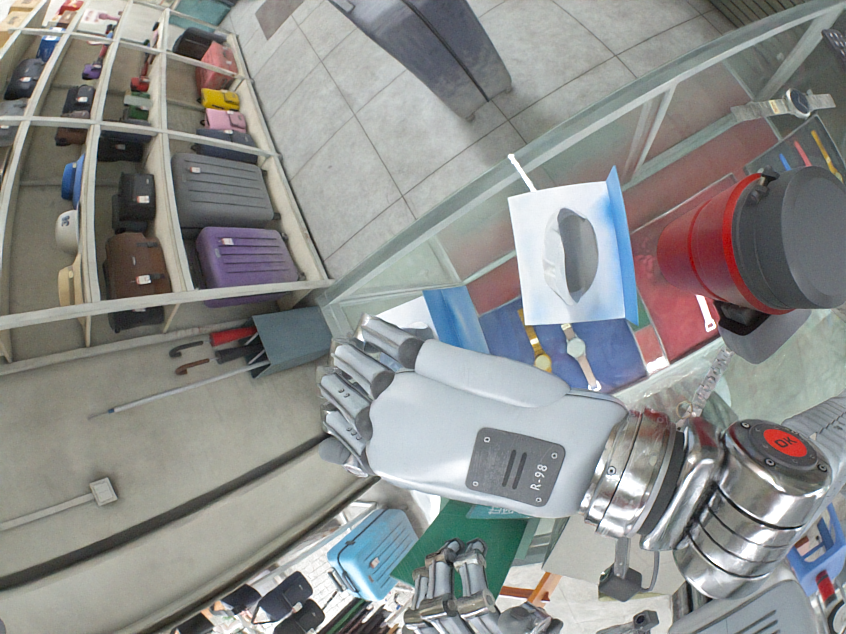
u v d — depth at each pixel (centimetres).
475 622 13.2
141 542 70.0
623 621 111.6
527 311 29.7
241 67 193.9
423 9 62.7
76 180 80.2
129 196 102.0
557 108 111.1
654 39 81.7
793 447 6.4
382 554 139.9
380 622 133.5
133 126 100.8
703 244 14.9
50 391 69.4
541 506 12.8
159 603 56.8
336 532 157.0
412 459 15.1
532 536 38.0
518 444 13.3
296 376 177.0
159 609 55.1
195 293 106.2
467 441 14.0
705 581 6.8
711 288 16.7
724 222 11.7
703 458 8.8
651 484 9.6
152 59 130.1
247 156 177.9
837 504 44.5
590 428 12.5
